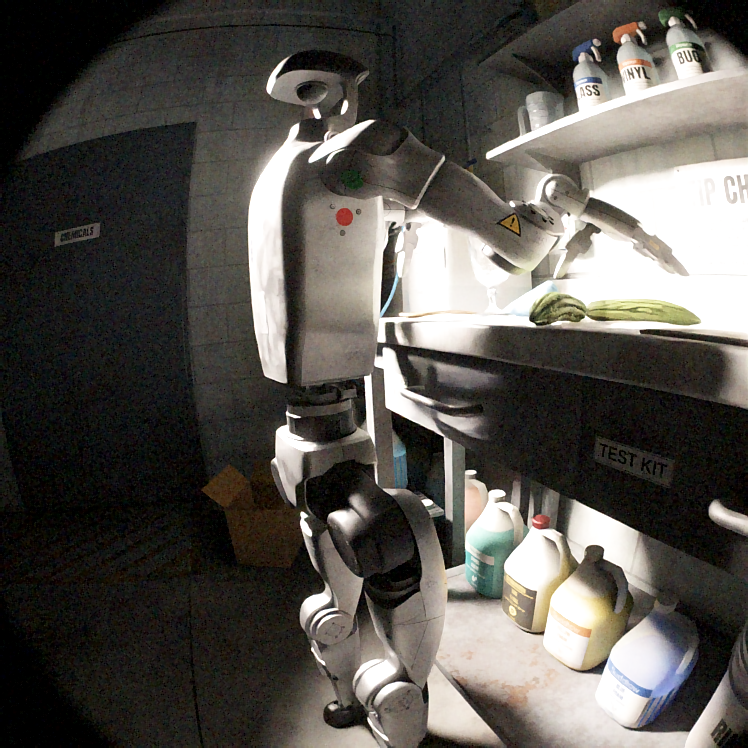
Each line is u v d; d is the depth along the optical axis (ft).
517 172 4.145
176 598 3.993
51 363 5.228
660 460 0.993
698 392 0.832
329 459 1.680
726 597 2.381
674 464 0.952
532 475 1.509
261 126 6.306
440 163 1.251
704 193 2.282
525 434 1.525
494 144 4.384
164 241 5.877
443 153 5.409
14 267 4.497
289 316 1.458
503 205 1.321
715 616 2.451
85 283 5.331
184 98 5.480
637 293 3.014
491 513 3.421
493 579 3.268
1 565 3.449
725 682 1.271
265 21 5.633
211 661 3.098
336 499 1.688
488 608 3.204
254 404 7.245
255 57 5.831
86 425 5.706
